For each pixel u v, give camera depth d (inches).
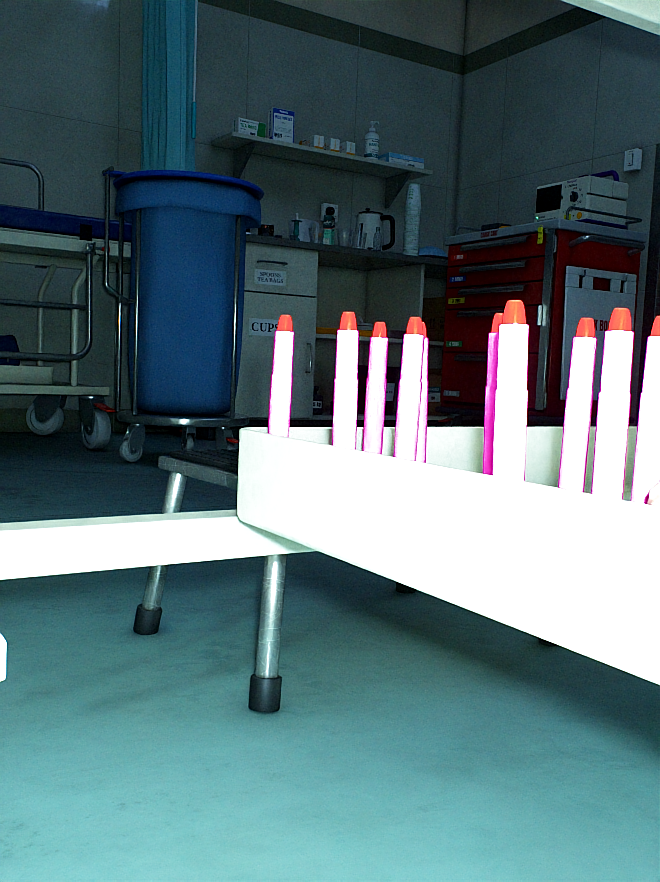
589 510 12.64
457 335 152.11
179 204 100.26
